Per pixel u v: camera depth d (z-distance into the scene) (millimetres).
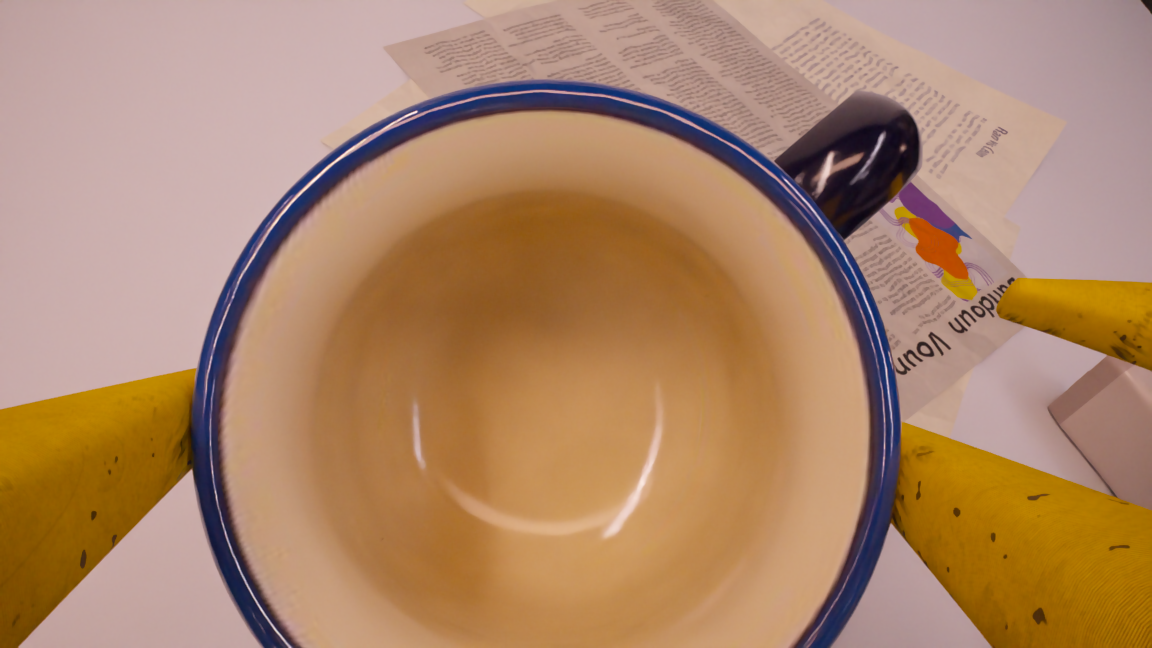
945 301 392
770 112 451
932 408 353
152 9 409
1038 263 429
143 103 369
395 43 426
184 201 341
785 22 515
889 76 502
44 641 235
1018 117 490
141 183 342
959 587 94
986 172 466
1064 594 75
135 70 381
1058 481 96
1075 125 521
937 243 416
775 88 467
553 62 440
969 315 390
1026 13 604
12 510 72
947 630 295
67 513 80
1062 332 165
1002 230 436
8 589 70
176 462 107
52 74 369
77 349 292
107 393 103
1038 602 78
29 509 74
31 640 234
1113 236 458
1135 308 158
